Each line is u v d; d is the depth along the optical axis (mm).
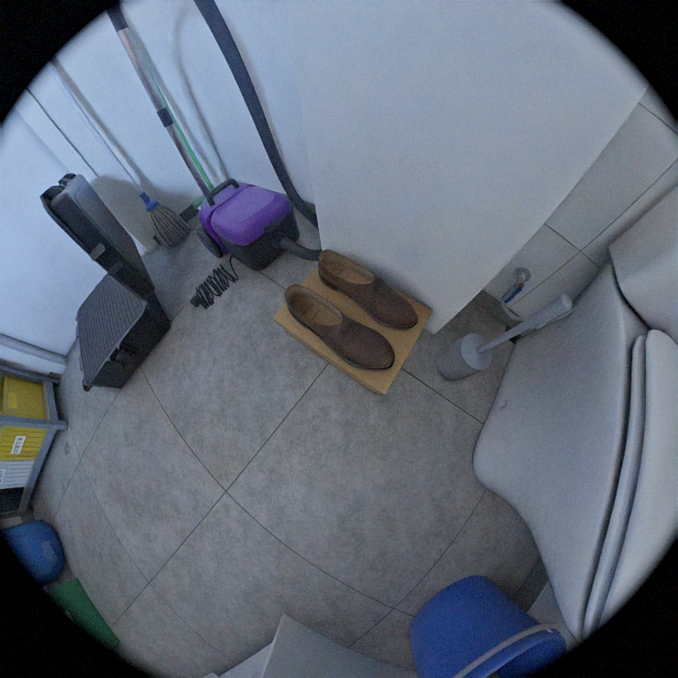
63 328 541
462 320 591
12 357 290
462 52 85
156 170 589
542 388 311
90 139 286
